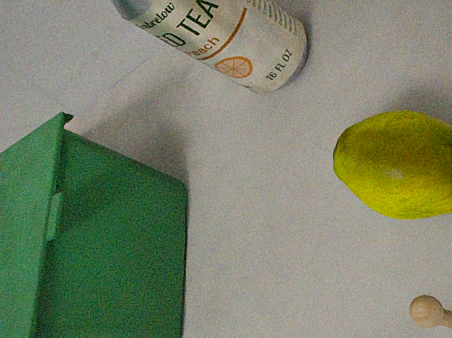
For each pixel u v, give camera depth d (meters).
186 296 0.490
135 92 0.652
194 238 0.505
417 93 0.388
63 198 0.431
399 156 0.302
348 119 0.423
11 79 0.693
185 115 0.570
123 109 0.659
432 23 0.397
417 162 0.299
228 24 0.413
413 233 0.360
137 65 0.686
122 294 0.445
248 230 0.462
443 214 0.350
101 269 0.437
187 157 0.547
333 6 0.470
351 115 0.423
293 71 0.460
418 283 0.348
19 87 0.706
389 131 0.308
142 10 0.388
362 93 0.422
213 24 0.408
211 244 0.487
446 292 0.334
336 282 0.389
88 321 0.417
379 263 0.370
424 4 0.406
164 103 0.603
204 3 0.397
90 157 0.459
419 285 0.347
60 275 0.411
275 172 0.460
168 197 0.508
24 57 0.662
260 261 0.443
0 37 0.632
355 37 0.443
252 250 0.452
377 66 0.419
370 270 0.373
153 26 0.402
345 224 0.398
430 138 0.302
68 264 0.418
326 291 0.392
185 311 0.485
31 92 0.716
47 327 0.395
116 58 0.673
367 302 0.368
